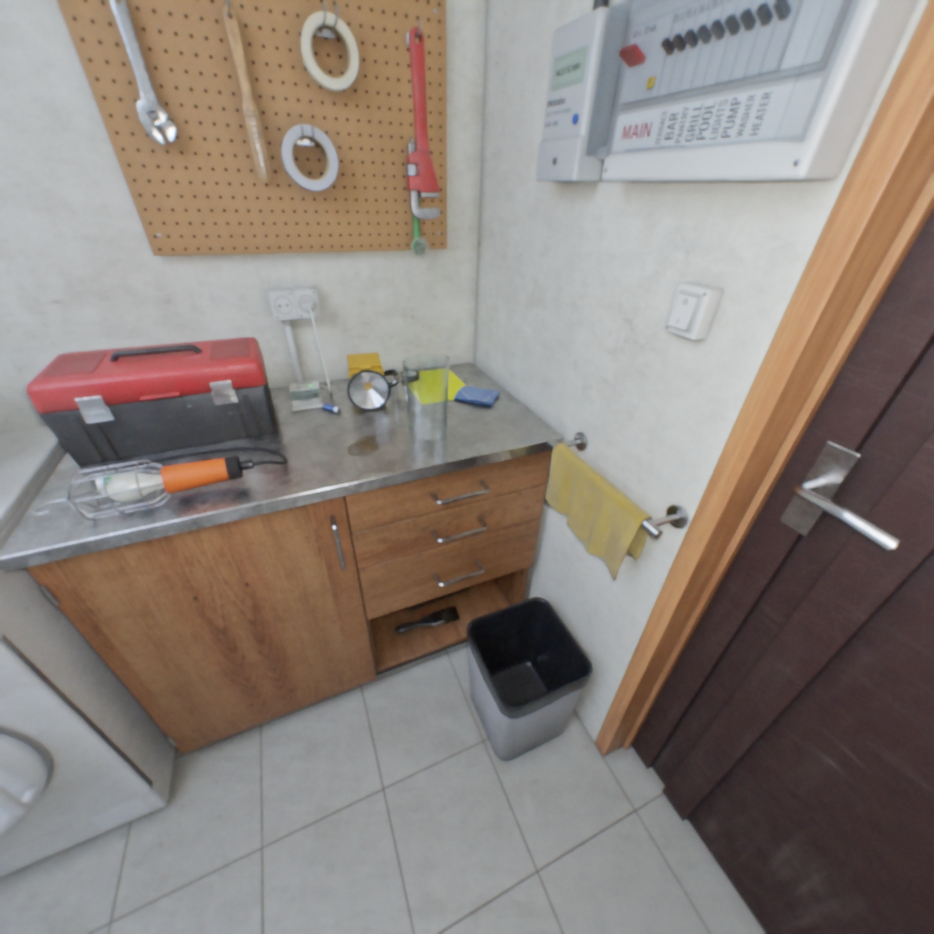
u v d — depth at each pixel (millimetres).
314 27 841
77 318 977
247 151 923
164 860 1004
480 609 1472
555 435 1016
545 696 996
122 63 795
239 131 902
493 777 1149
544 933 918
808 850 781
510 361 1211
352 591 1033
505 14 918
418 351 1346
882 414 543
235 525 808
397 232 1121
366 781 1137
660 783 1148
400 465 894
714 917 946
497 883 979
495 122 1035
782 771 794
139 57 786
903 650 581
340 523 906
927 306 480
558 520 1148
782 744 781
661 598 841
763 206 530
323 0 852
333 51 894
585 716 1241
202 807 1087
